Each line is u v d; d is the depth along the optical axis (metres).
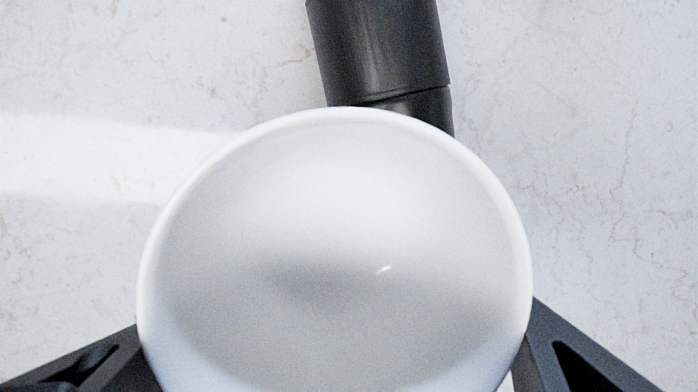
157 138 0.362
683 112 0.401
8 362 0.373
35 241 0.363
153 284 0.108
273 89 0.366
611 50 0.388
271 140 0.116
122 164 0.362
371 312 0.166
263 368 0.144
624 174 0.403
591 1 0.381
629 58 0.391
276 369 0.147
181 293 0.125
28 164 0.355
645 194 0.408
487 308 0.132
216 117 0.364
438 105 0.305
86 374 0.112
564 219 0.403
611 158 0.400
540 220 0.401
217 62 0.359
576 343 0.117
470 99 0.382
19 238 0.361
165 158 0.364
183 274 0.126
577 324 0.417
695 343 0.432
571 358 0.117
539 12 0.378
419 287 0.160
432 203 0.150
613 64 0.390
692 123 0.403
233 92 0.363
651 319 0.424
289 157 0.150
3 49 0.343
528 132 0.390
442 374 0.137
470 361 0.132
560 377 0.110
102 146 0.359
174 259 0.118
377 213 0.166
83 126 0.355
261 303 0.160
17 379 0.104
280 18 0.359
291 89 0.367
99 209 0.364
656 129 0.401
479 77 0.380
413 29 0.292
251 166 0.139
